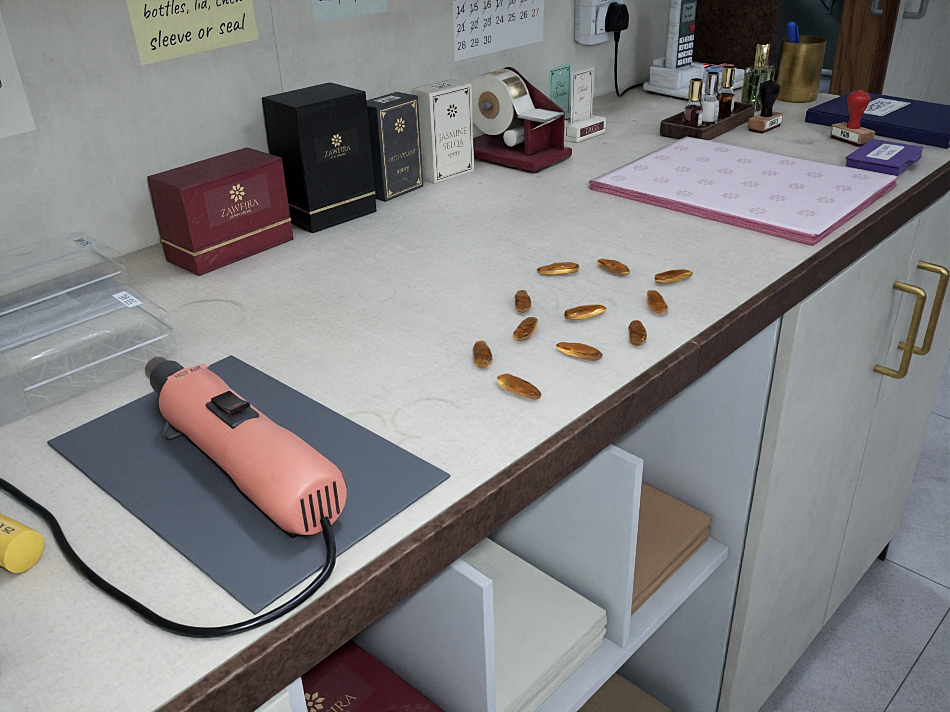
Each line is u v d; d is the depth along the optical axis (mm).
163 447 660
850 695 1503
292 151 994
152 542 573
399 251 975
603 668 961
